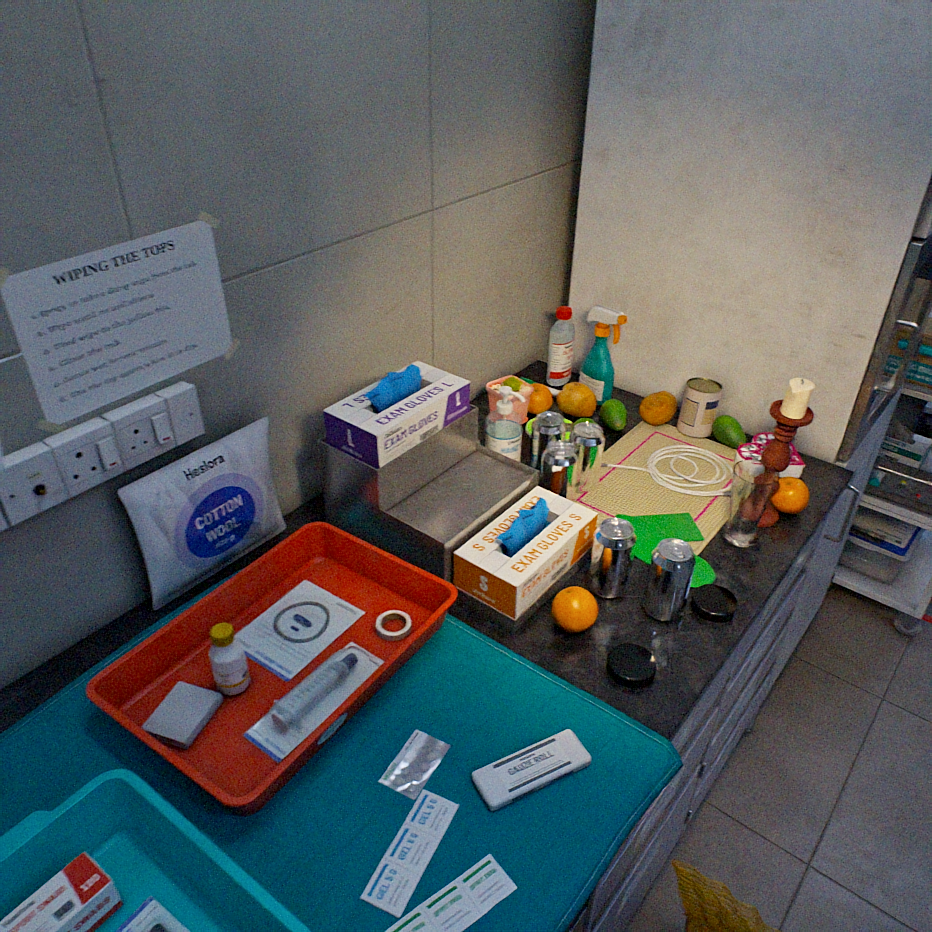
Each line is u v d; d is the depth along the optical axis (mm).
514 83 1522
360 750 1037
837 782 1953
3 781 993
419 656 1172
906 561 2447
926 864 1784
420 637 1152
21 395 987
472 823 955
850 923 1676
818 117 1357
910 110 1270
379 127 1292
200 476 1202
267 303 1242
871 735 2069
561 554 1272
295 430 1397
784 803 1904
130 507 1135
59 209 941
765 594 1294
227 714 1077
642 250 1677
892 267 1388
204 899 870
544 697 1113
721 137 1473
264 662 1153
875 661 2280
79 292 996
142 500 1142
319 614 1235
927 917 1688
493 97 1489
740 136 1451
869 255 1403
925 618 2306
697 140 1503
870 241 1392
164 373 1139
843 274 1444
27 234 923
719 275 1594
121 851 916
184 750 1029
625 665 1143
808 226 1446
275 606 1248
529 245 1772
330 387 1427
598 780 1005
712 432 1709
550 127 1669
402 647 1101
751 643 1490
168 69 983
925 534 2559
